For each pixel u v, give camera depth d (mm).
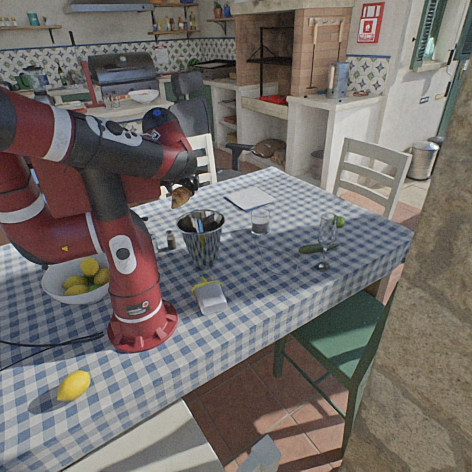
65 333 966
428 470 657
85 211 763
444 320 514
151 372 839
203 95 4549
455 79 3437
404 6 2615
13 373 857
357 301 1433
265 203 1608
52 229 765
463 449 566
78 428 736
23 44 4130
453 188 437
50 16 4154
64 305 1066
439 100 3473
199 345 906
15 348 926
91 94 2977
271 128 4280
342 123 2871
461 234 448
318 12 2797
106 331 966
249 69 3727
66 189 719
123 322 891
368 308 1396
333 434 1395
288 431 1412
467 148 408
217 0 4368
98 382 825
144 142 626
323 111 3349
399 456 719
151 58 4539
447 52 3172
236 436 1403
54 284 1074
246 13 3257
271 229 1415
